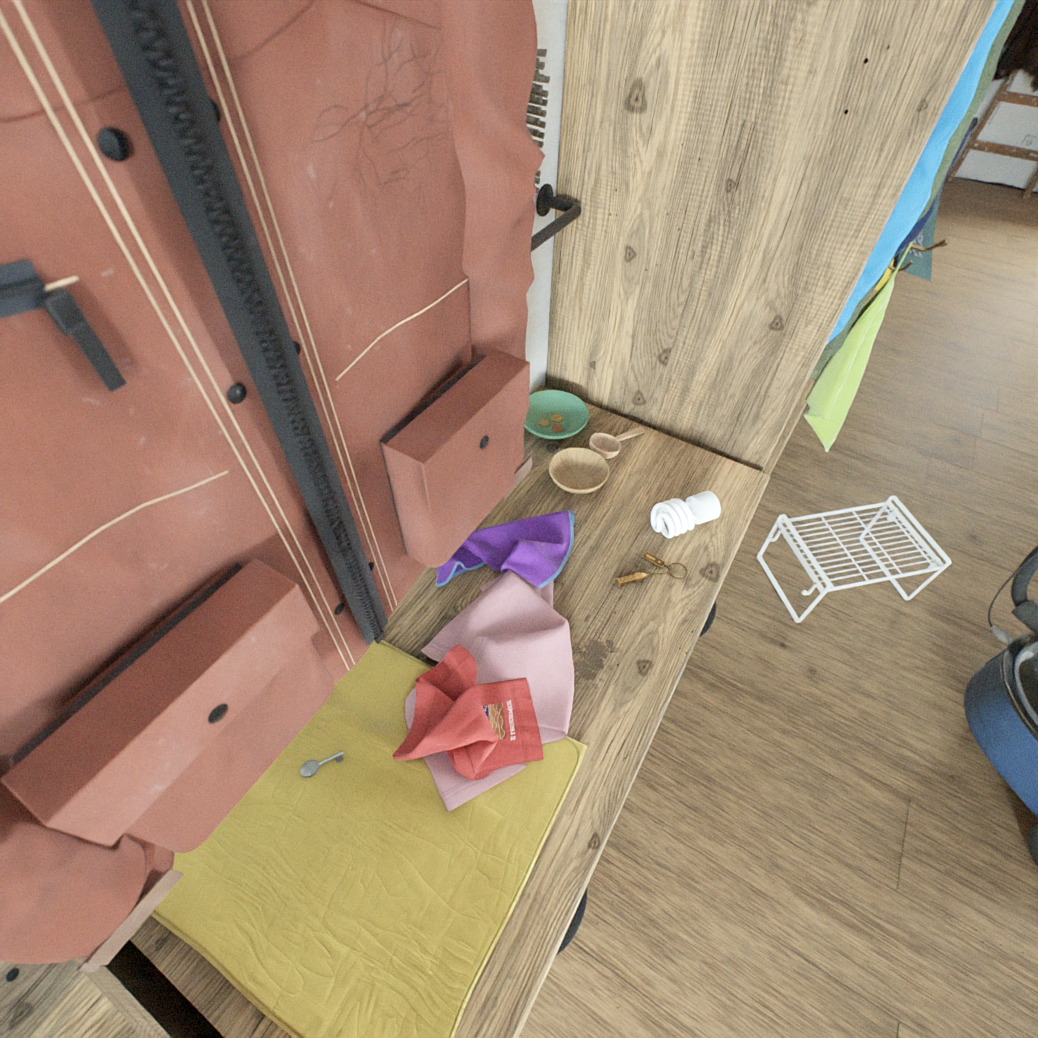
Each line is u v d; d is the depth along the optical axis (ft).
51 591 0.862
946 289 9.942
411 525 1.568
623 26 2.167
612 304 2.996
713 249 2.538
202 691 0.976
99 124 0.660
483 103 1.230
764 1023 3.615
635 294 2.887
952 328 9.106
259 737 1.229
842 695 5.045
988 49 1.859
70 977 1.475
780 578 5.844
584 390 3.500
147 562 0.981
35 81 0.599
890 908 4.030
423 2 1.020
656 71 2.207
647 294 2.852
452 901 1.814
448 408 1.433
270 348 0.932
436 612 2.498
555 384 3.595
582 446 3.219
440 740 1.992
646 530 2.833
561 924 1.788
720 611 5.569
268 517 1.142
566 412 3.364
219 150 0.743
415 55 1.040
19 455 0.744
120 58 0.615
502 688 2.225
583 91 2.390
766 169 2.230
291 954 1.717
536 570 2.515
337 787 2.022
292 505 1.182
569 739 2.149
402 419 1.430
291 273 0.970
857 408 7.699
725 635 5.400
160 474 0.919
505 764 2.070
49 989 1.459
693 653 5.269
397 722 2.174
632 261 2.778
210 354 0.891
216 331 0.885
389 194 1.090
